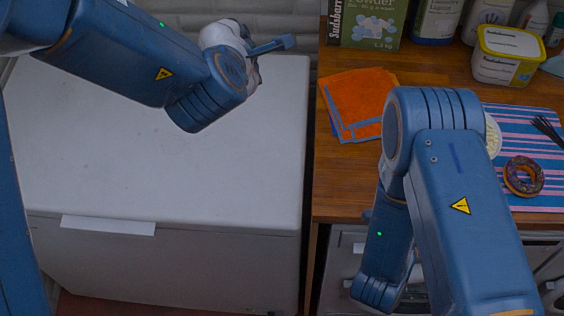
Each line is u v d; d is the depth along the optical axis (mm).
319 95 1236
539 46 1166
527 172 1104
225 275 1449
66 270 1582
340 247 1212
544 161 1119
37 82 1370
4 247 275
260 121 1272
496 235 398
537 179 1059
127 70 403
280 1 1358
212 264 1376
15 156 1235
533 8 1203
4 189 277
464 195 426
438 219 416
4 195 277
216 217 1136
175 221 1141
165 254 1342
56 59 356
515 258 383
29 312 288
